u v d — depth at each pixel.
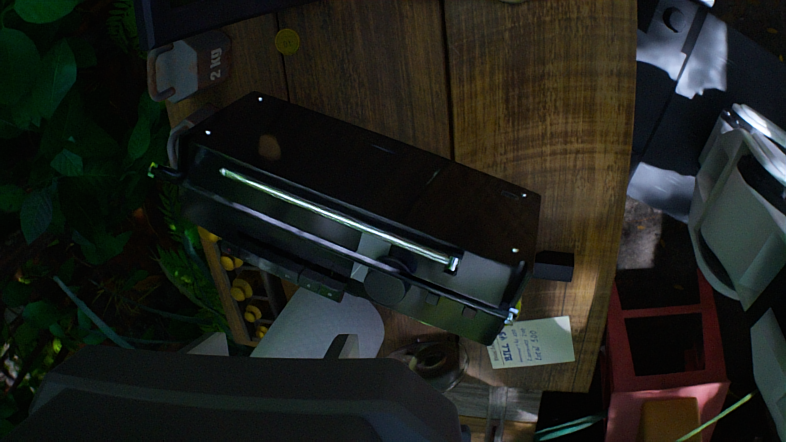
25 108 0.844
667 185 1.011
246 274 0.603
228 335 1.507
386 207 0.385
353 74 0.470
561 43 0.399
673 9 0.789
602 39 0.385
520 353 0.566
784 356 0.392
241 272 0.609
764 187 0.485
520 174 0.467
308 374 0.114
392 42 0.444
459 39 0.425
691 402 0.918
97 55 1.330
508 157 0.463
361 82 0.472
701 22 0.813
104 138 0.966
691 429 0.855
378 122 0.486
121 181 0.993
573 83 0.411
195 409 0.099
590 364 0.546
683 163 0.976
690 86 0.896
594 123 0.422
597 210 0.458
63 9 0.717
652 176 1.015
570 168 0.448
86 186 0.921
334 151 0.436
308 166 0.406
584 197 0.457
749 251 0.486
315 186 0.385
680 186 1.001
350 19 0.445
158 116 1.246
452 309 0.395
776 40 0.897
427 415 0.105
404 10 0.427
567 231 0.478
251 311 0.619
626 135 0.416
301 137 0.443
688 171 0.979
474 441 0.979
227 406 0.100
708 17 0.814
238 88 0.514
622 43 0.380
